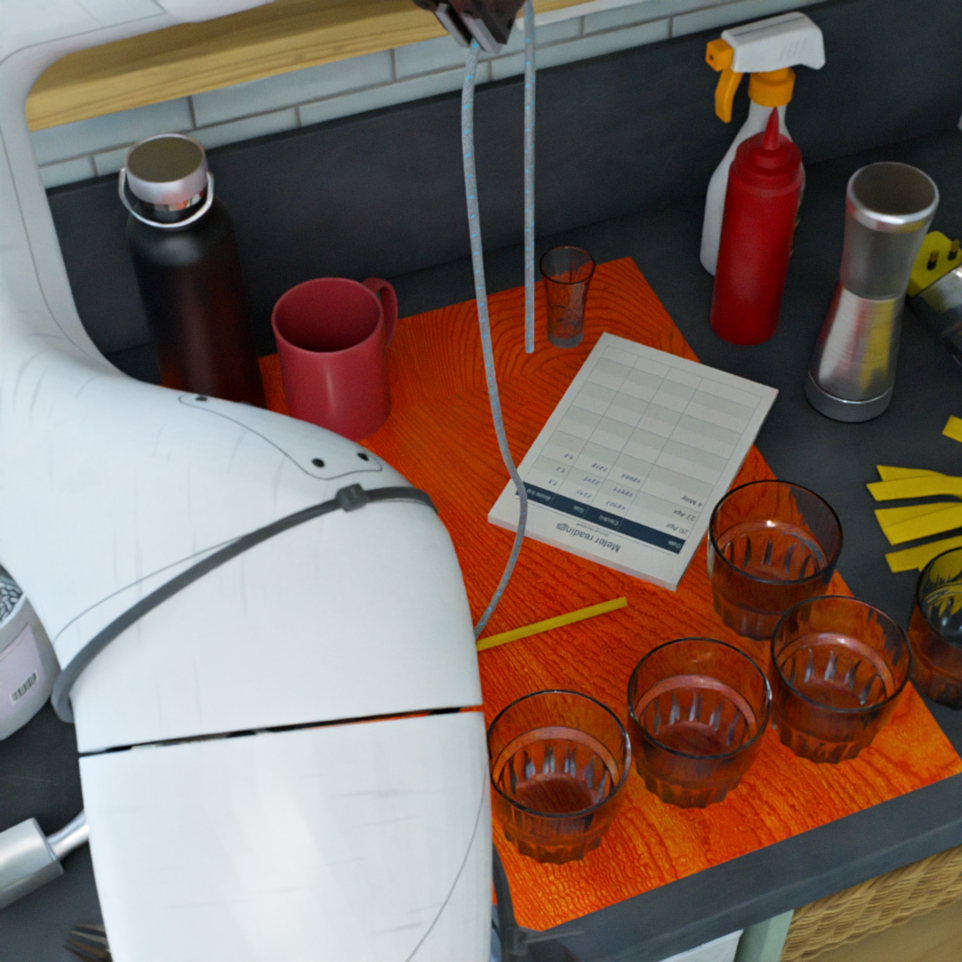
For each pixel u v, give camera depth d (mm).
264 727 405
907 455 1222
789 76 1210
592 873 1007
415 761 406
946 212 1394
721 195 1274
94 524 412
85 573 412
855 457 1221
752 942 1177
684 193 1396
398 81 1208
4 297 457
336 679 396
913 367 1279
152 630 399
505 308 1315
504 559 1157
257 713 391
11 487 430
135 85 852
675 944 998
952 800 1041
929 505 1189
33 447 427
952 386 1267
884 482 1199
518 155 1291
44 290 479
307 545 401
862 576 1151
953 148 1447
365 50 891
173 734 394
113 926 414
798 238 1371
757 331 1277
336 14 879
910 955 1467
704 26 1282
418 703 409
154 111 1146
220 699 392
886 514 1183
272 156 1200
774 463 1216
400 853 400
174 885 394
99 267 1215
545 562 1156
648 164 1354
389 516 417
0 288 458
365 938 395
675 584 1134
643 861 1012
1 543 437
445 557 435
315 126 1203
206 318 1115
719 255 1244
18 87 502
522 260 1352
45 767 1050
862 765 1056
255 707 391
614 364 1266
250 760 390
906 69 1387
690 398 1244
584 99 1275
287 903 390
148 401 431
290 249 1273
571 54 1252
